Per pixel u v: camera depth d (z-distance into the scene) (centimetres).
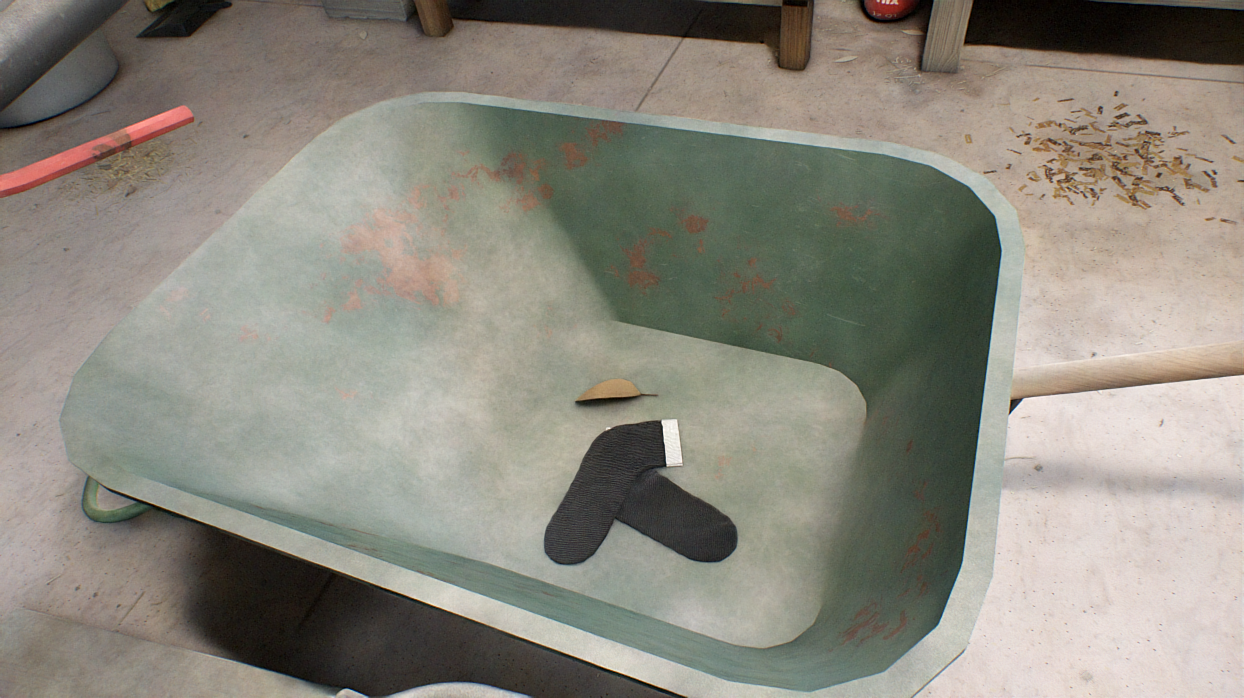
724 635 80.3
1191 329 139.0
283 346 90.6
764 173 94.8
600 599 84.0
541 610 60.4
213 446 81.2
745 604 83.5
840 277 96.3
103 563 131.4
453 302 104.7
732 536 88.4
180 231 191.5
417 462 94.1
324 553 62.4
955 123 186.4
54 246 193.1
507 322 108.1
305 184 99.5
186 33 263.7
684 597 84.7
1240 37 197.3
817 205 93.9
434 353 100.5
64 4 42.2
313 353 92.2
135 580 128.6
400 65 235.4
